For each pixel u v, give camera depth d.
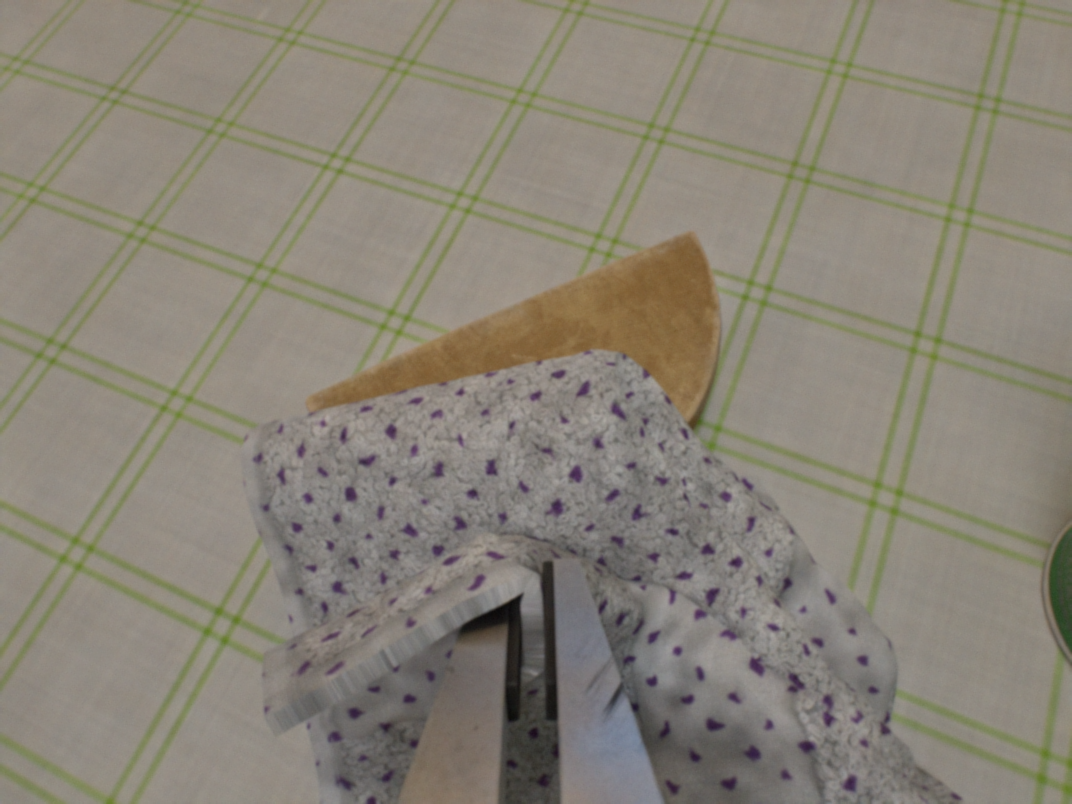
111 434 0.253
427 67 0.313
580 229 0.273
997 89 0.286
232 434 0.249
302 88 0.314
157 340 0.267
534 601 0.128
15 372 0.266
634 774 0.097
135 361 0.264
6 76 0.331
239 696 0.215
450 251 0.273
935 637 0.207
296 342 0.262
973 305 0.249
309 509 0.194
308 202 0.288
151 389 0.259
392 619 0.127
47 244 0.289
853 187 0.272
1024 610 0.208
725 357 0.247
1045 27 0.297
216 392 0.257
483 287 0.266
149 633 0.224
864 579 0.215
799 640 0.178
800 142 0.282
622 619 0.169
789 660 0.176
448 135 0.297
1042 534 0.216
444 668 0.181
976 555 0.215
